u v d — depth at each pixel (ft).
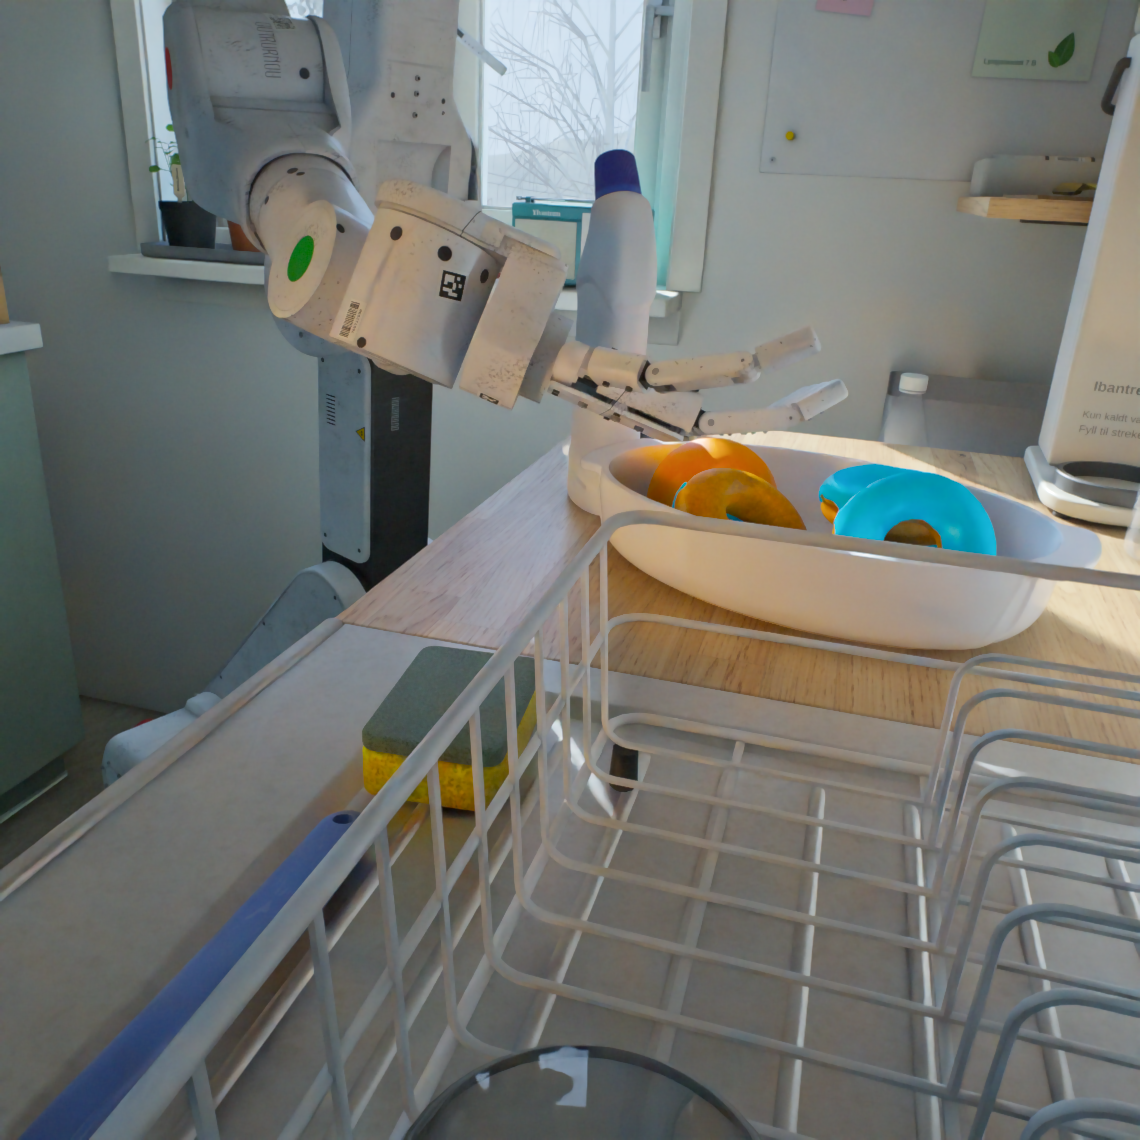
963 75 4.397
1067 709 1.752
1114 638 2.049
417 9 3.322
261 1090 0.983
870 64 4.486
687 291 5.068
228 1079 0.987
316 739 1.550
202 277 5.423
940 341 4.839
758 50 4.632
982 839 1.422
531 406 5.578
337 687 1.709
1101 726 1.700
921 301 4.802
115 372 6.322
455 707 0.885
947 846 1.148
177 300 5.966
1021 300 4.674
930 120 4.494
